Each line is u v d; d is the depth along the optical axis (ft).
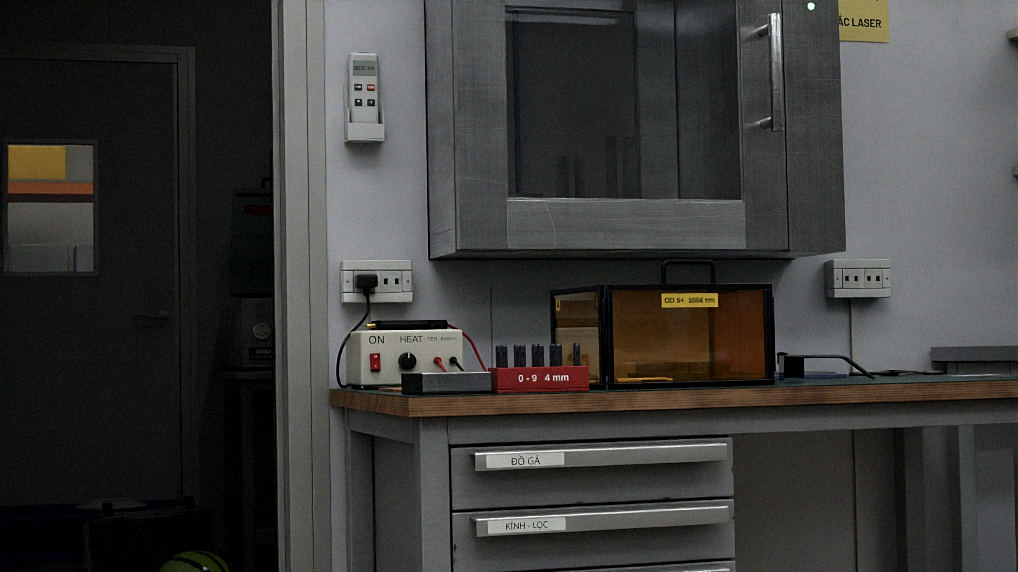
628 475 7.262
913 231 9.903
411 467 7.755
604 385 7.336
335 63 8.888
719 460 7.279
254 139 21.217
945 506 9.878
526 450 7.054
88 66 20.623
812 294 9.679
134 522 15.901
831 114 9.040
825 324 9.695
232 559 20.645
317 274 8.793
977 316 10.008
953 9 10.064
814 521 9.612
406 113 8.994
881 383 7.580
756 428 7.451
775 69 8.734
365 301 8.741
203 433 20.840
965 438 9.699
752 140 8.888
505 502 7.087
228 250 21.048
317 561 8.718
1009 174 10.126
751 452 9.512
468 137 8.409
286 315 8.744
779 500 9.551
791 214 8.937
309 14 8.849
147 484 20.591
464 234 8.378
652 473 7.296
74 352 20.404
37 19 20.472
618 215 8.635
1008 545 9.997
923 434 9.857
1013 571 9.999
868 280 9.678
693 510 7.227
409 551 7.809
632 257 9.220
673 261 7.456
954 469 9.734
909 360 9.852
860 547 9.664
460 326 9.026
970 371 9.561
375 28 8.965
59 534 18.629
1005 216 10.103
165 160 20.854
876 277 9.702
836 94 9.056
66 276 20.419
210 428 20.869
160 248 20.782
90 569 15.418
